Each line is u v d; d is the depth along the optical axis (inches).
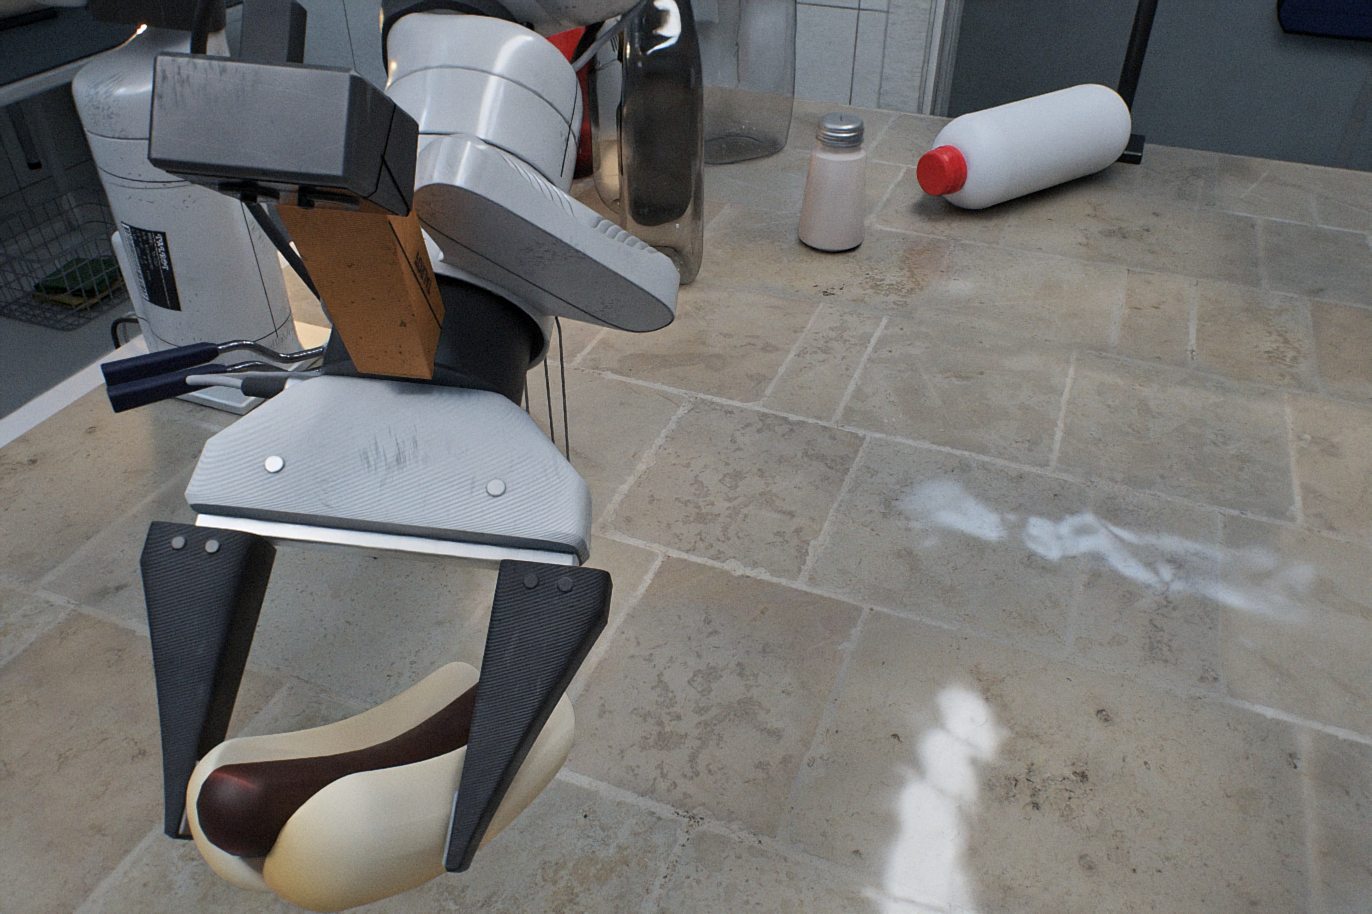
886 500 25.45
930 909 17.03
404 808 11.11
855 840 18.02
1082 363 30.59
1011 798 18.72
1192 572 23.48
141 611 22.27
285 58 8.97
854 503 25.35
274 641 21.61
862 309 33.10
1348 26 101.93
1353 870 17.64
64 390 29.27
